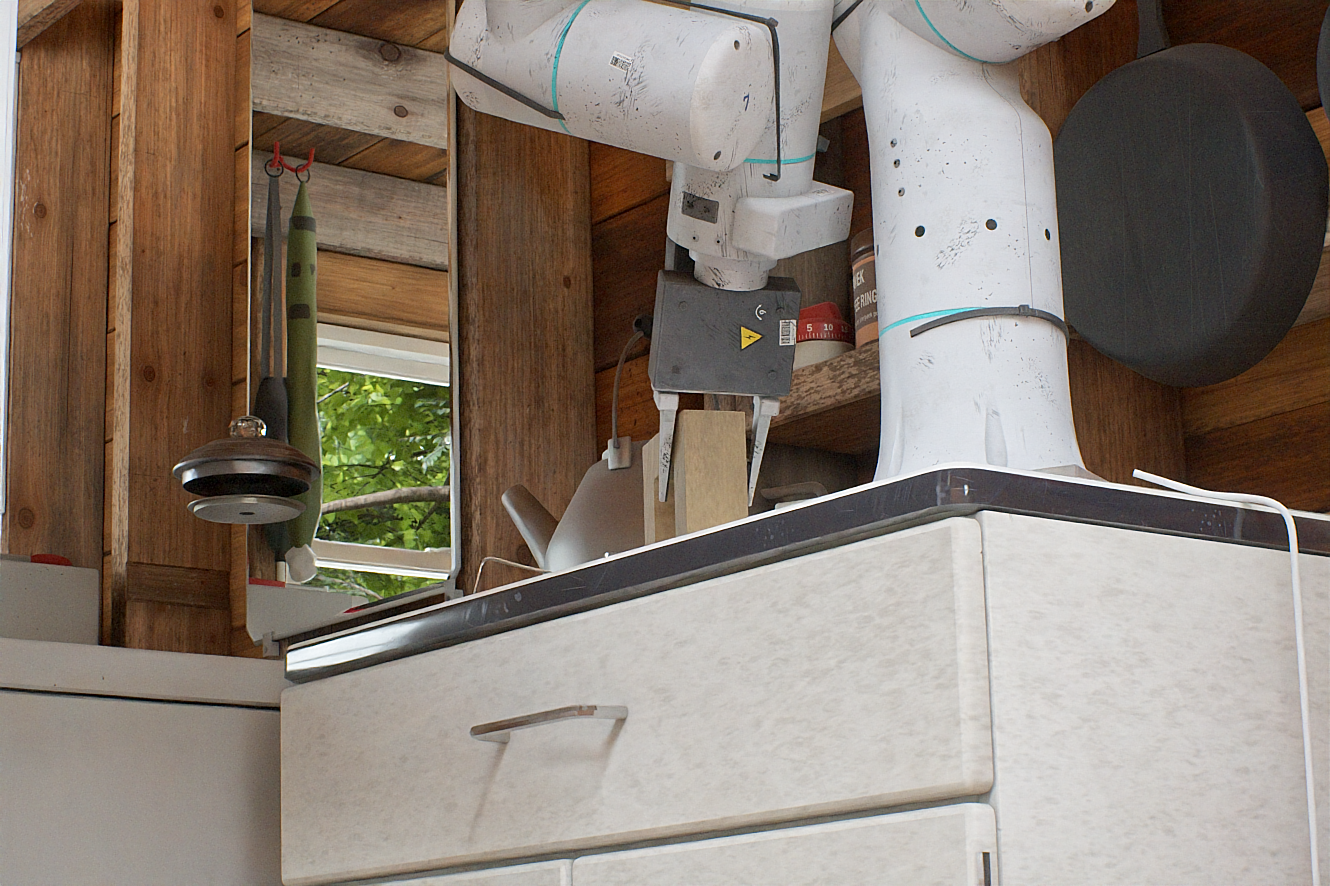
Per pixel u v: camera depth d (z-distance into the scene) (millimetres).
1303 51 2183
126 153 3591
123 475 3489
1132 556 1671
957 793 1571
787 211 1875
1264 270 1946
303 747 2167
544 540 2351
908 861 1591
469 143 2903
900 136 1823
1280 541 1759
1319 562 1779
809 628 1686
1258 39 2223
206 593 3518
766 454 2503
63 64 3963
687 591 1789
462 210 2899
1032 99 2215
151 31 3622
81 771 2244
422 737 2027
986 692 1577
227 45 3690
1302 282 1960
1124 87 2038
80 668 2262
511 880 1914
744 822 1720
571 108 1831
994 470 1616
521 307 2885
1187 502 1712
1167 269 2008
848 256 2616
